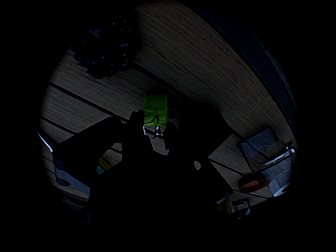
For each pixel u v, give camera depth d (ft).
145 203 0.180
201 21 0.376
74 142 0.197
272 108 0.622
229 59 0.464
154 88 0.549
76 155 0.180
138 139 0.274
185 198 0.226
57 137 0.752
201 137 0.532
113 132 0.296
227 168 1.051
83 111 0.623
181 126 0.686
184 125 0.650
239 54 0.469
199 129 0.502
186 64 0.481
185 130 0.619
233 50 0.440
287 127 0.722
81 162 0.199
